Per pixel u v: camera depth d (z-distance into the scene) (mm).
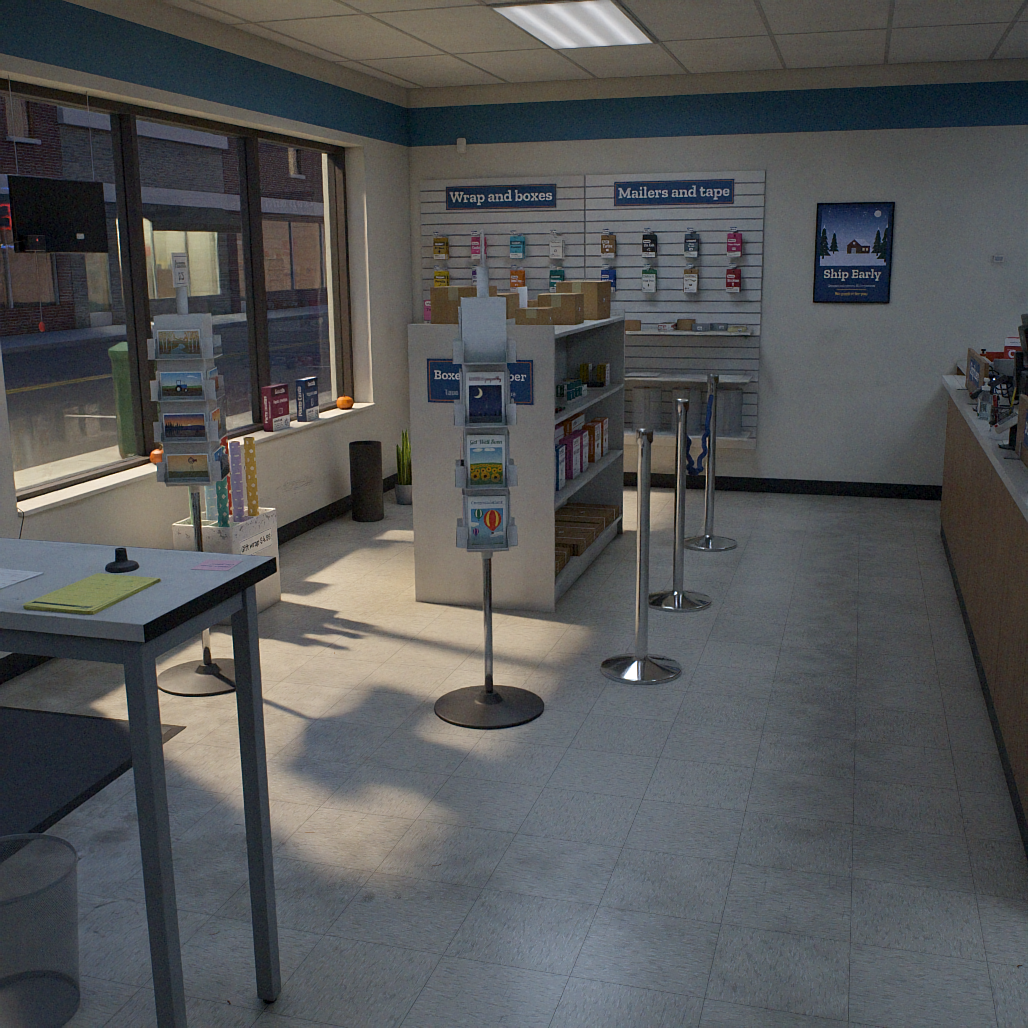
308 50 6512
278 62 6284
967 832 3239
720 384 7844
